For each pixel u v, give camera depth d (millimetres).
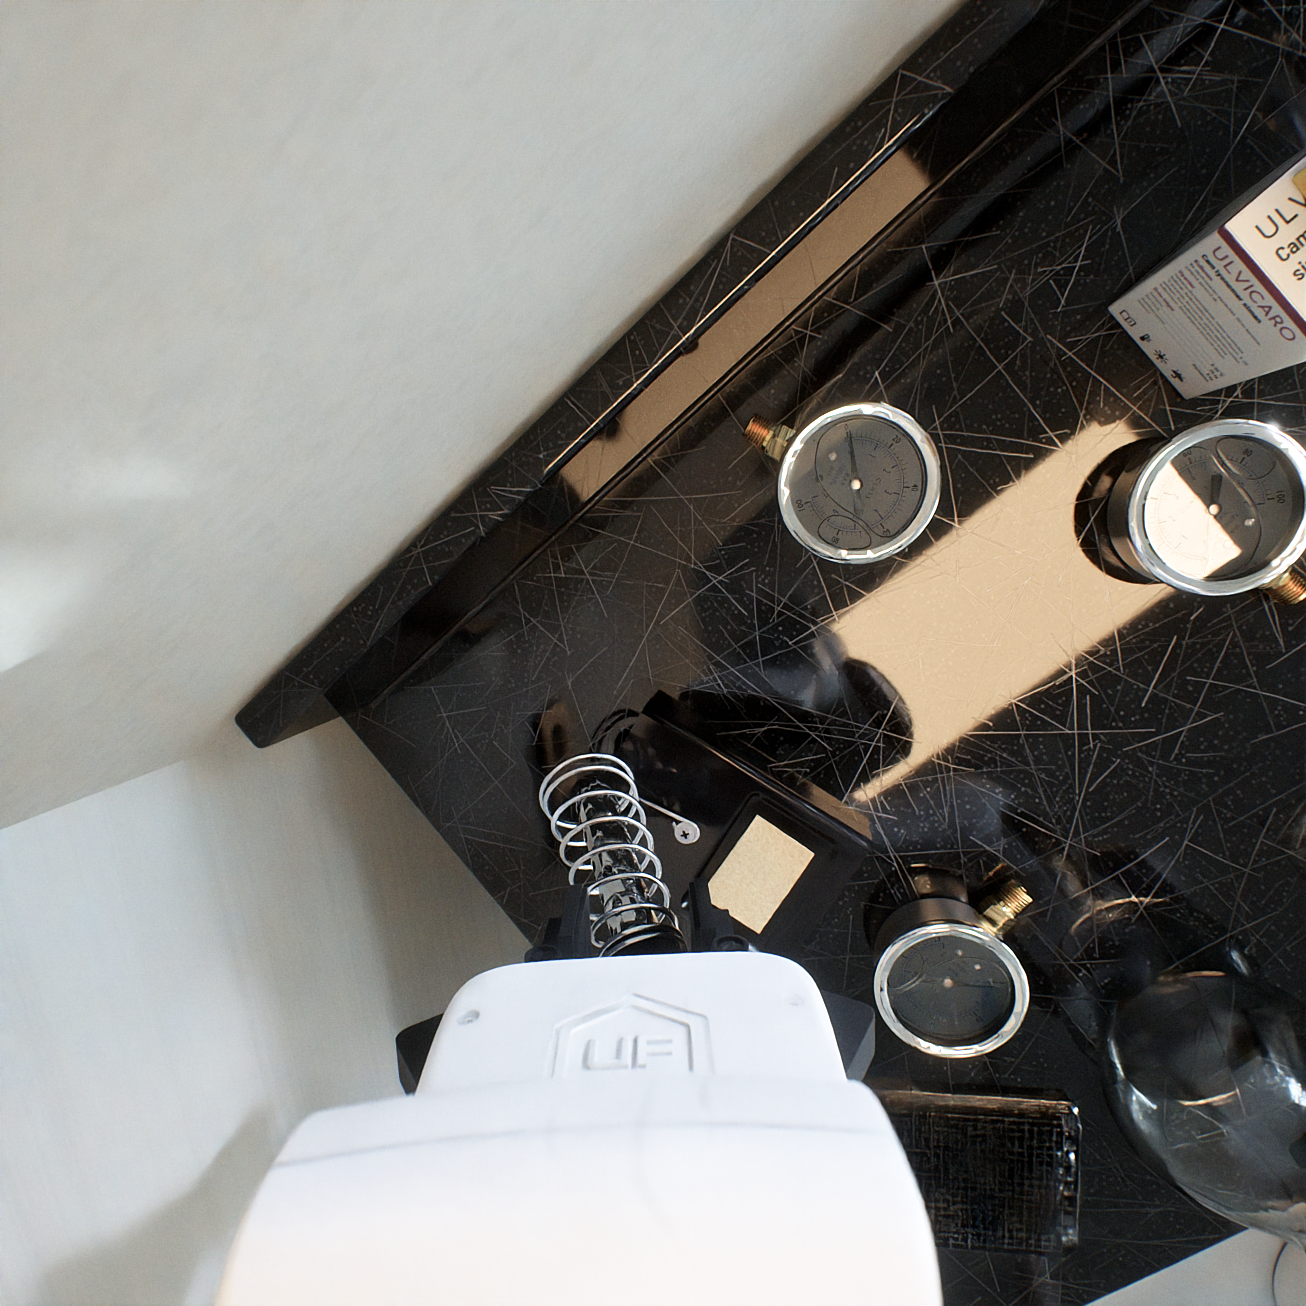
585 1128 69
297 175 120
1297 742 320
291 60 103
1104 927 349
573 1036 173
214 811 349
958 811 352
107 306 116
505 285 190
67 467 139
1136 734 332
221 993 342
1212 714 325
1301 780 322
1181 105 289
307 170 121
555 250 193
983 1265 390
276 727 316
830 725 357
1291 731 320
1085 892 348
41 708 207
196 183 109
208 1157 325
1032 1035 364
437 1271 61
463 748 396
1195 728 327
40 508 143
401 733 401
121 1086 290
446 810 404
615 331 265
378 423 204
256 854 371
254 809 373
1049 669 334
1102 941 350
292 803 399
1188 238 294
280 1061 372
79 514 152
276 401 166
